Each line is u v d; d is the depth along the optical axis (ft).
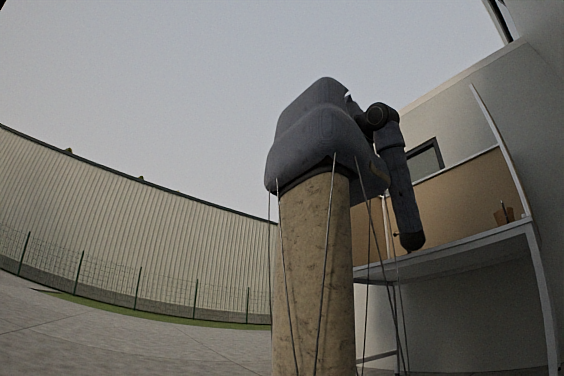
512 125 5.580
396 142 3.321
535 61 5.268
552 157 4.570
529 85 5.347
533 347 3.661
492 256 4.394
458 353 4.860
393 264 4.141
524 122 5.318
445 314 5.519
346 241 2.407
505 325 4.328
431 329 5.633
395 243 7.001
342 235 2.399
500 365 4.018
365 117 3.556
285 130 3.395
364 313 7.408
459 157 6.652
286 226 2.827
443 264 4.646
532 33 4.657
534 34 4.565
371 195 3.391
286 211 2.936
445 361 5.002
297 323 2.155
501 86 6.057
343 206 2.567
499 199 5.081
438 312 5.679
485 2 6.876
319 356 1.859
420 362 5.460
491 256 4.382
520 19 4.813
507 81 5.923
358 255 6.158
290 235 2.706
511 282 4.590
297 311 2.212
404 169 3.357
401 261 4.041
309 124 2.827
